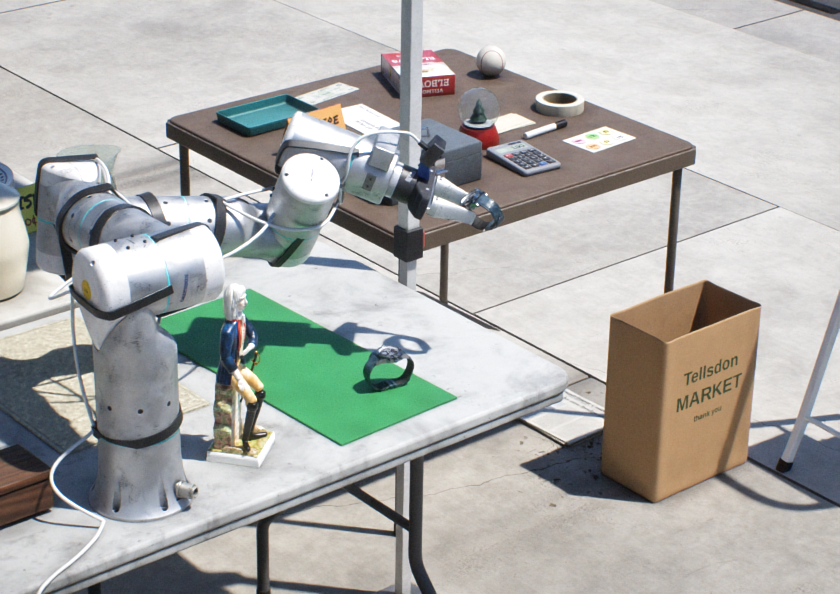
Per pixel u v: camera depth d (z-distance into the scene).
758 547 4.544
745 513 4.672
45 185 3.398
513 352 3.716
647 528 4.607
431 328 3.796
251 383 3.326
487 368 3.658
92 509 3.206
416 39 3.820
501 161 4.586
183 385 3.578
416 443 3.430
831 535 4.594
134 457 3.147
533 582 4.403
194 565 4.437
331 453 3.378
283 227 3.514
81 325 3.769
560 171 4.563
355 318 3.827
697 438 4.720
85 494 3.246
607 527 4.608
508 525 4.608
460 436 3.500
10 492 3.132
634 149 4.690
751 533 4.596
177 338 3.730
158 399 3.121
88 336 3.730
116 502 3.186
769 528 4.616
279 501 3.273
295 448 3.390
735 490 4.762
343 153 3.542
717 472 4.814
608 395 4.723
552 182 4.505
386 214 4.329
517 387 3.596
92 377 3.589
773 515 4.666
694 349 4.604
